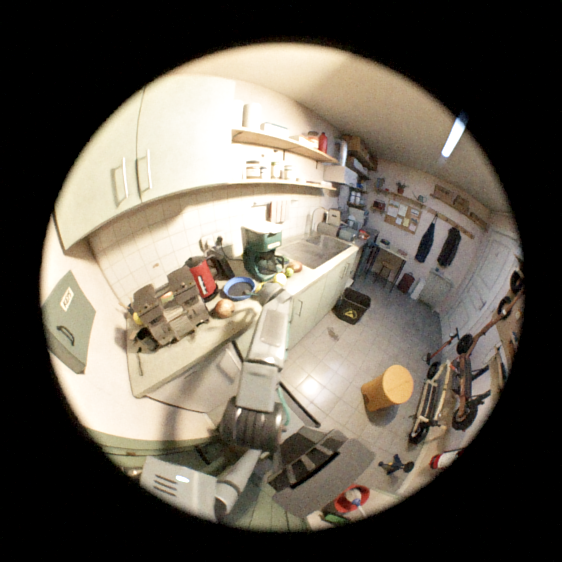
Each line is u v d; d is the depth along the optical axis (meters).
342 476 0.092
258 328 0.280
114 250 0.402
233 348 0.664
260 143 0.679
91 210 0.127
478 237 0.715
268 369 0.208
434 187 1.082
